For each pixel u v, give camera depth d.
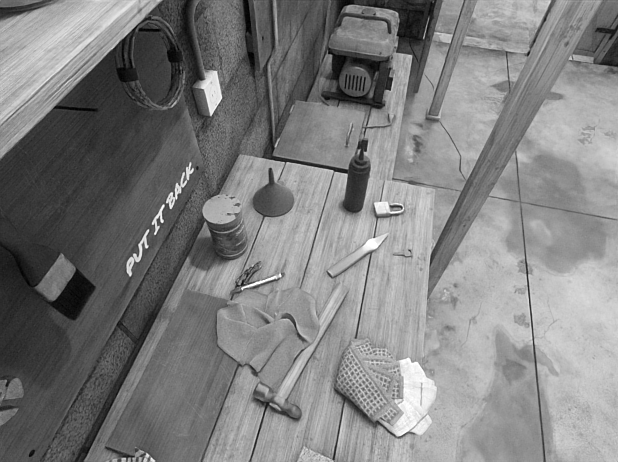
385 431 0.755
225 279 0.941
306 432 0.751
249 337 0.838
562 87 2.834
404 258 0.986
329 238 1.017
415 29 3.138
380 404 0.754
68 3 0.322
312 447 0.736
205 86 0.834
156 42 0.650
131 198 0.669
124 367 0.797
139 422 0.743
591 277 1.910
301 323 0.876
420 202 1.095
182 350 0.825
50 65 0.270
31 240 0.483
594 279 1.904
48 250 0.455
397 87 2.086
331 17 2.241
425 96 2.740
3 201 0.435
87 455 0.722
